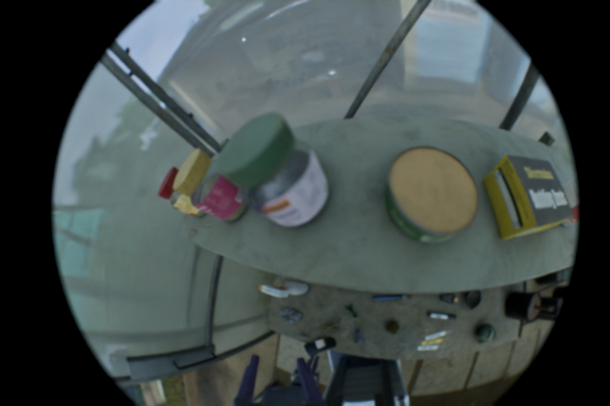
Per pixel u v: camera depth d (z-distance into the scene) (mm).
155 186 320
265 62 266
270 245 163
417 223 88
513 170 53
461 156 122
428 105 297
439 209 87
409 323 394
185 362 266
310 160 103
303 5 119
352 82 306
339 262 131
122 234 205
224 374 1063
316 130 220
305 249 147
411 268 106
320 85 332
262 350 1146
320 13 137
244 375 90
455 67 155
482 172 104
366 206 144
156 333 228
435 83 225
